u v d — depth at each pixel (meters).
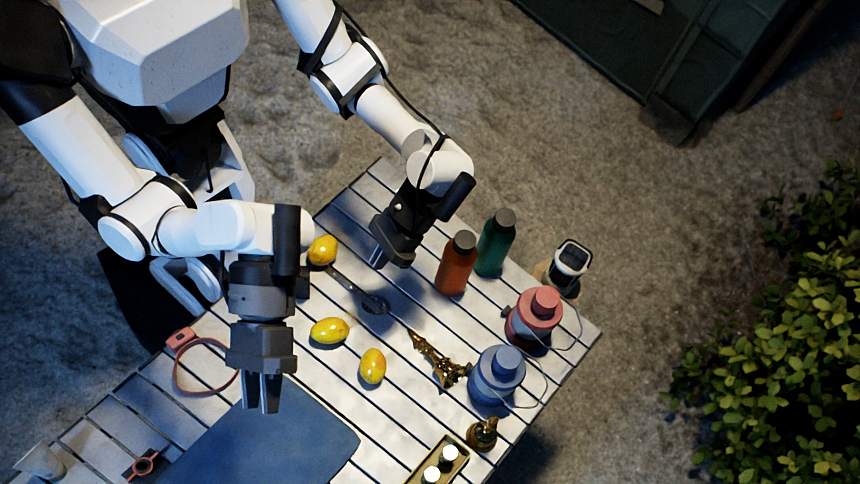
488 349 1.598
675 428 2.586
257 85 2.697
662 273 2.798
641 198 2.896
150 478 1.489
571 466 2.456
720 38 2.609
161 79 1.181
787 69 3.293
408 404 1.658
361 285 1.733
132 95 1.175
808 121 3.215
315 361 1.646
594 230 2.799
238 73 2.697
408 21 2.942
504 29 3.034
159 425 1.532
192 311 2.082
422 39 2.928
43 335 2.247
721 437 2.612
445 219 1.391
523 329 1.681
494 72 2.950
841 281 2.880
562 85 3.001
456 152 1.388
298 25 1.335
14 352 2.214
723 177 3.016
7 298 2.263
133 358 2.278
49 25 1.065
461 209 2.706
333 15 1.346
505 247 1.686
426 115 2.812
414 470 1.579
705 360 2.707
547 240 2.740
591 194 2.852
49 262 2.325
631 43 2.857
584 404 2.544
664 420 2.588
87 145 1.117
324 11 1.334
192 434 1.539
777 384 2.216
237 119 2.633
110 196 1.150
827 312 2.110
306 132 2.675
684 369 2.603
